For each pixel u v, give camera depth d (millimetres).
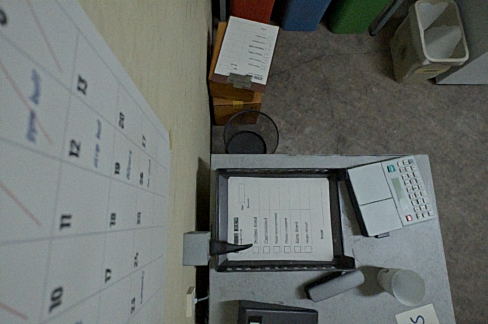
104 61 198
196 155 811
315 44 1752
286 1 1559
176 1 490
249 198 783
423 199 760
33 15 126
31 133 124
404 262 764
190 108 678
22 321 119
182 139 555
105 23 203
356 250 767
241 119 1532
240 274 744
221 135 1605
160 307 366
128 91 247
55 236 142
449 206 1559
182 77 556
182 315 555
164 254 389
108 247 205
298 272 750
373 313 734
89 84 177
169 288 430
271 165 810
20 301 118
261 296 735
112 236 213
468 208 1560
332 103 1670
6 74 110
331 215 781
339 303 737
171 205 445
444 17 1557
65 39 150
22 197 119
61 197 147
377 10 1568
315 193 792
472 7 1432
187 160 626
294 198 787
